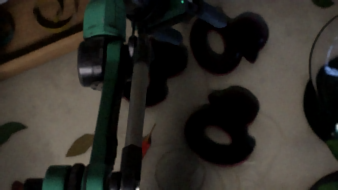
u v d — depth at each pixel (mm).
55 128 902
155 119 897
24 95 920
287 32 923
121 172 507
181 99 903
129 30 940
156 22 778
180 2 770
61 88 919
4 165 891
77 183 516
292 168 864
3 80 927
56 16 944
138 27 770
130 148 524
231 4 942
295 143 874
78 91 916
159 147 885
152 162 879
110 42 683
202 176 869
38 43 933
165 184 869
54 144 895
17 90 923
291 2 937
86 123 901
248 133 883
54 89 920
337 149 528
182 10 771
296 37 920
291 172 863
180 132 889
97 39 683
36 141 898
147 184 870
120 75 660
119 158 883
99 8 694
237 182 863
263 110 891
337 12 928
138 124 552
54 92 918
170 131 890
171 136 888
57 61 932
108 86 637
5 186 882
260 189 859
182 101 902
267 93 898
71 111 908
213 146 880
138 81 599
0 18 935
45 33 937
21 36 938
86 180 516
